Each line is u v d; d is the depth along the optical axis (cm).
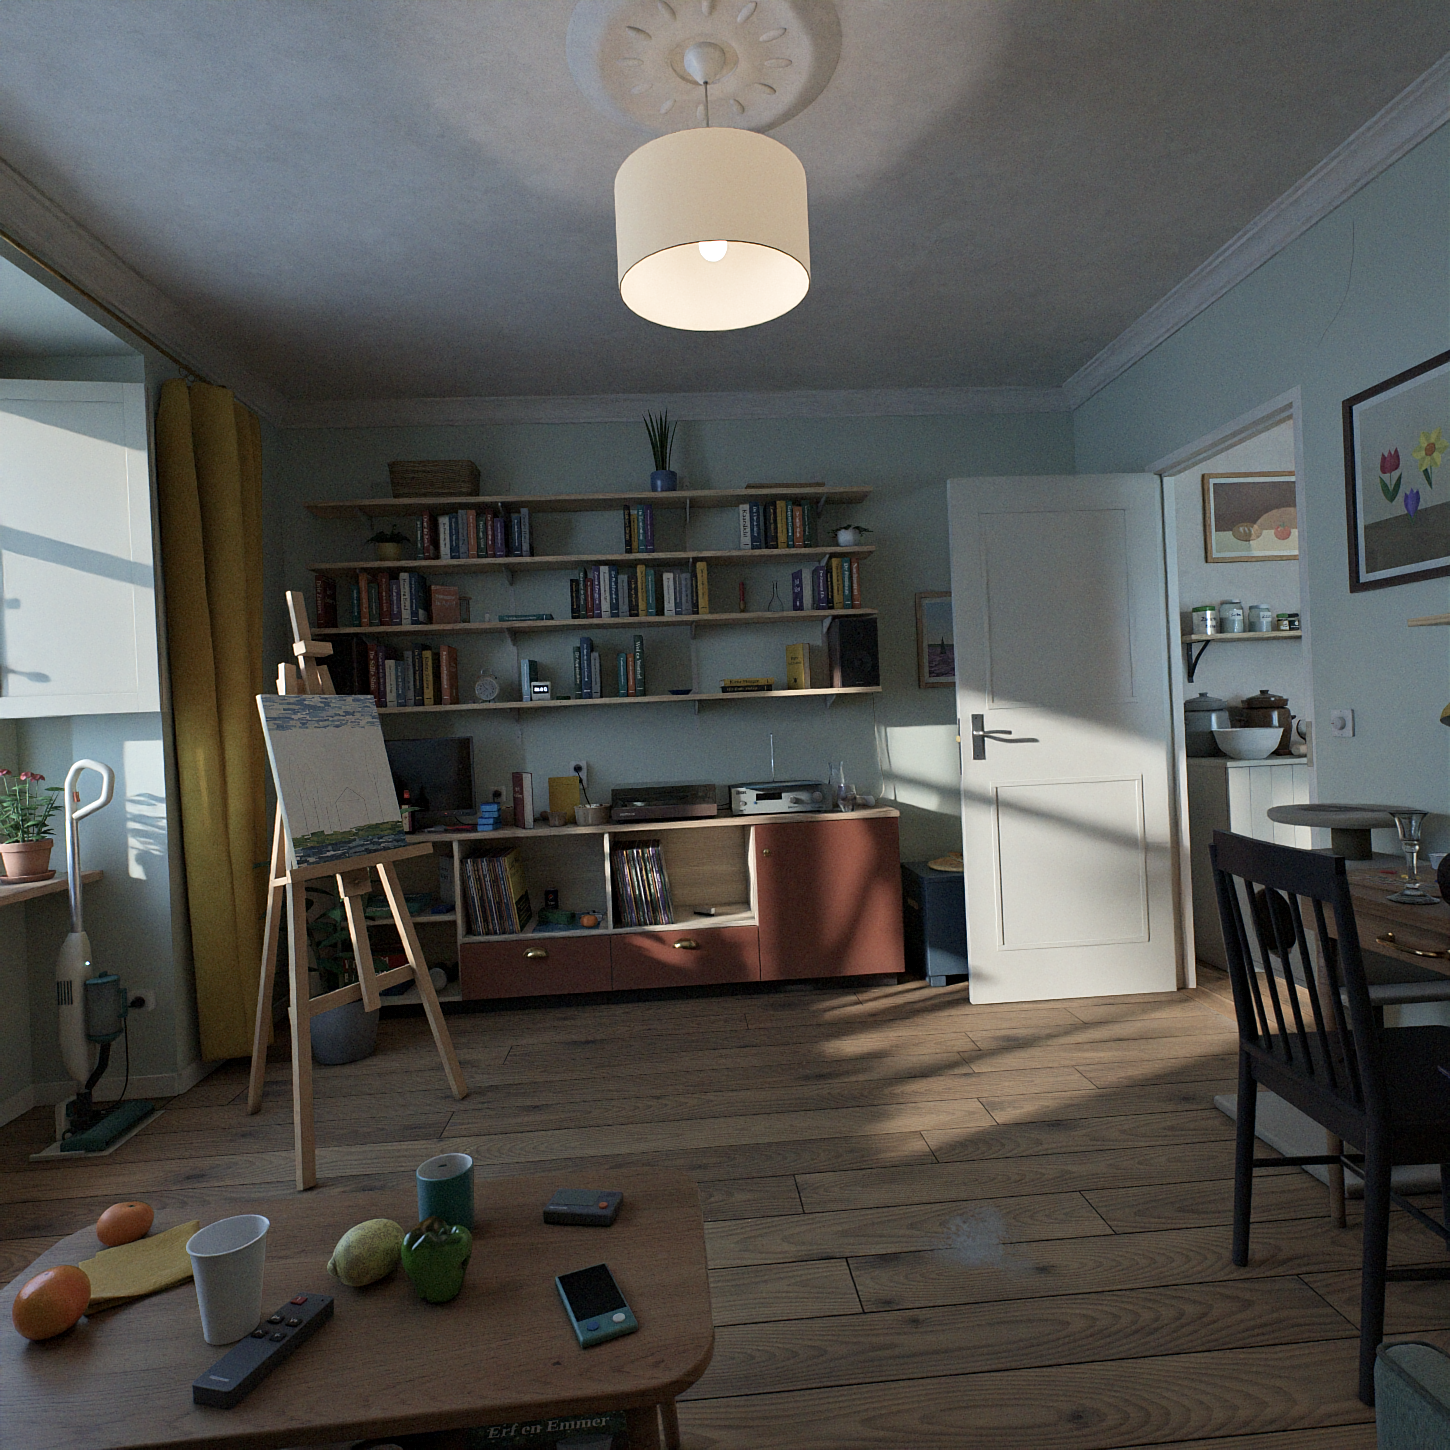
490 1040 335.3
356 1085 298.1
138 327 294.6
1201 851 393.4
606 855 367.0
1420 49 207.9
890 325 341.5
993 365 386.1
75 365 295.4
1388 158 236.3
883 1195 215.4
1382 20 198.4
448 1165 134.9
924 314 333.4
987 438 420.7
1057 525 352.4
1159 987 355.2
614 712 408.8
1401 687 241.5
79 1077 266.4
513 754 405.7
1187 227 280.8
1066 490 352.6
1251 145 240.7
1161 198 263.9
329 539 400.1
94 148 221.1
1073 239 284.7
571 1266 121.7
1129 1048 299.8
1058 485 352.4
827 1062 299.2
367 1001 257.2
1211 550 425.9
